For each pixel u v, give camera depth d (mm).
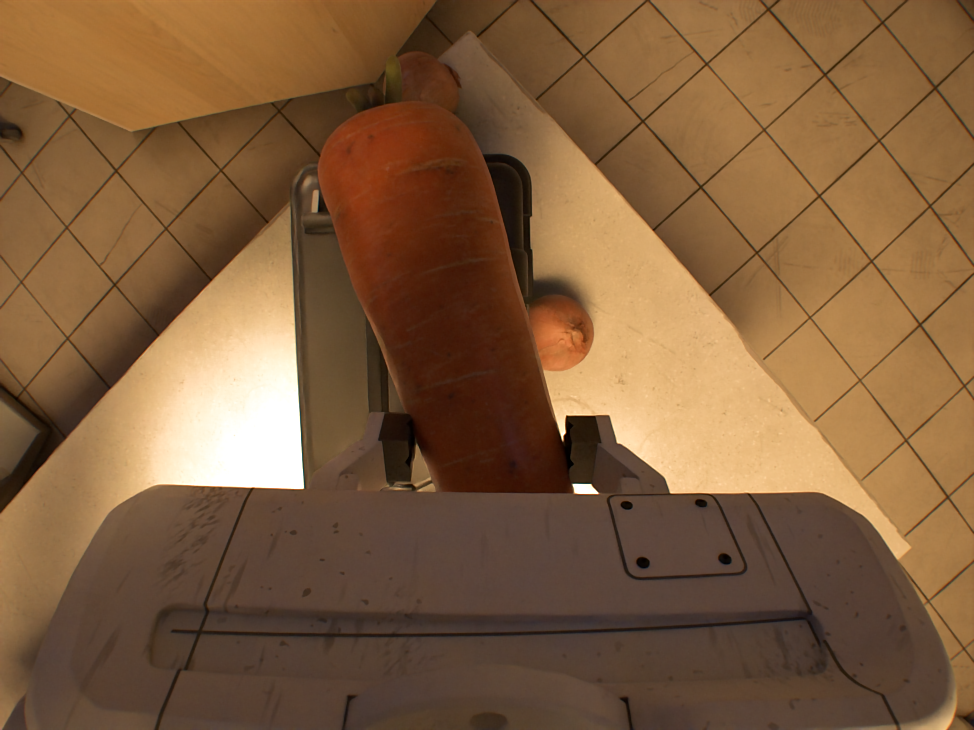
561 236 608
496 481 183
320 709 105
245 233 1429
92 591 124
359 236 191
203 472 657
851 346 1380
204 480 658
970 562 1419
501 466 182
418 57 533
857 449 1405
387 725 99
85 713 101
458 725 98
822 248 1359
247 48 1101
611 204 602
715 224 1368
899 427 1393
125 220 1442
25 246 1464
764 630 122
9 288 1479
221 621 123
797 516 147
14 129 1399
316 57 1192
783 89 1325
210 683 108
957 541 1415
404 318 186
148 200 1433
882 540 137
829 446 616
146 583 127
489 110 598
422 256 184
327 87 1358
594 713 98
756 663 116
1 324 1491
